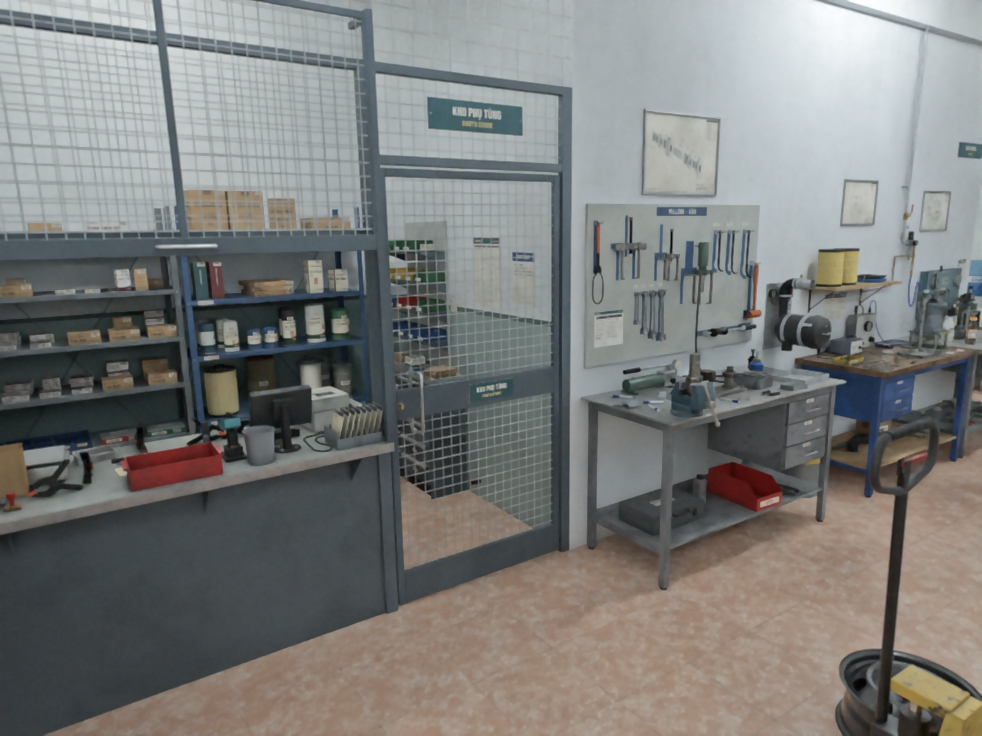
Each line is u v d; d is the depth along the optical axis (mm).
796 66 4212
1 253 2009
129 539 2512
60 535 2385
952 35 5133
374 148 2587
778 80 4138
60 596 2417
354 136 5149
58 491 2358
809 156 4437
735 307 4227
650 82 3562
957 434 5048
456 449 4569
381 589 3156
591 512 3730
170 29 4371
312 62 2589
